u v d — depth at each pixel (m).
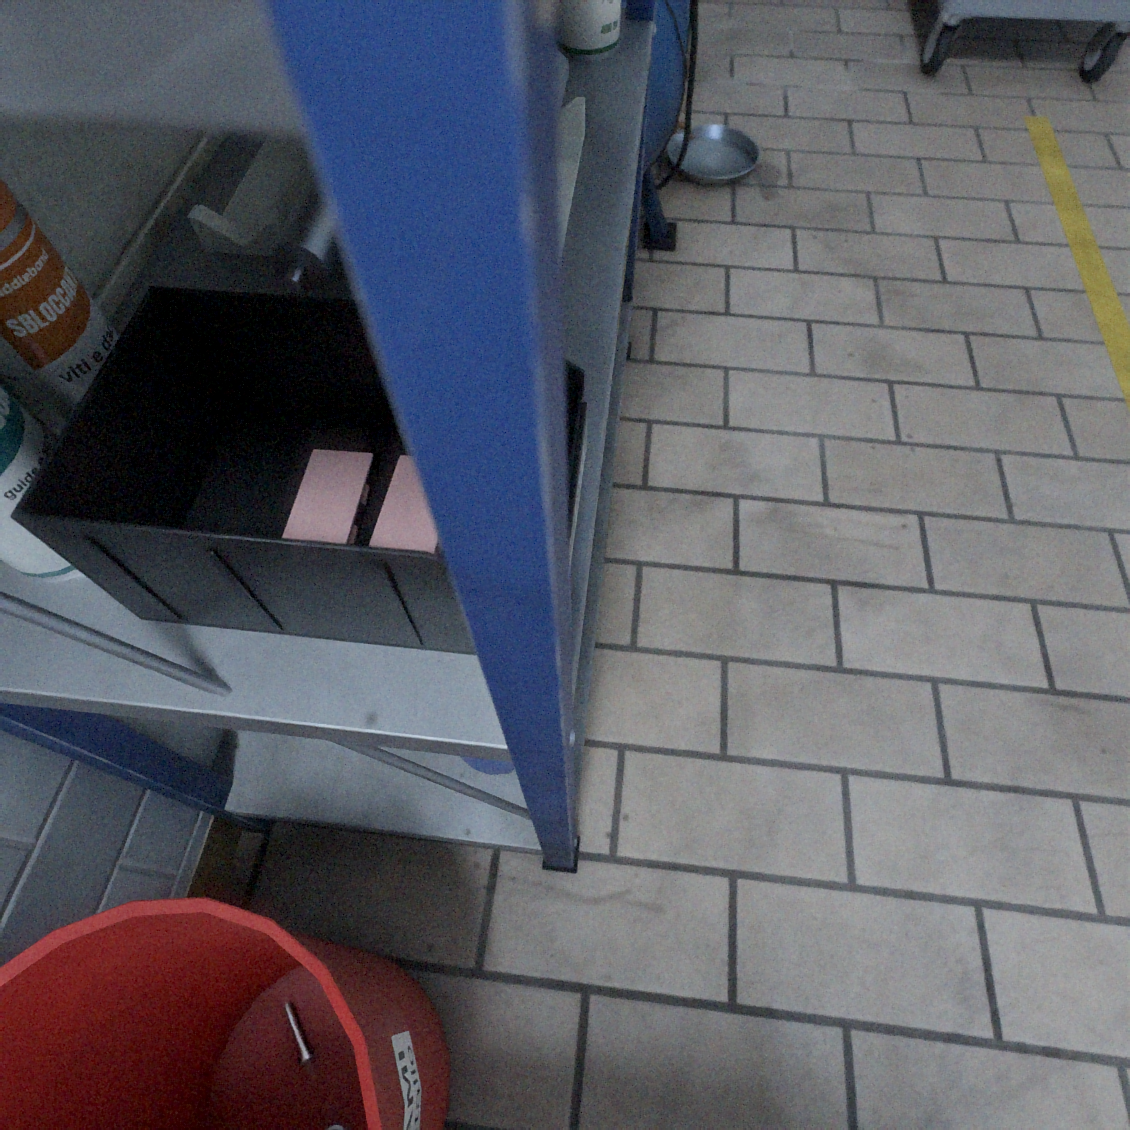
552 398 0.142
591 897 0.750
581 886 0.755
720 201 1.340
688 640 0.894
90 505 0.345
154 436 0.386
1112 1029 0.688
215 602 0.359
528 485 0.152
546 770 0.378
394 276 0.108
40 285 0.355
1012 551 0.955
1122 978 0.709
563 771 0.376
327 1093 0.666
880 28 1.664
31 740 0.478
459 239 0.101
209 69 0.087
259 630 0.386
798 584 0.932
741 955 0.721
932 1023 0.691
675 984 0.709
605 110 0.646
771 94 1.526
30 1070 0.458
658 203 1.232
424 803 0.692
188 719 0.382
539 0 0.083
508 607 0.207
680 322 1.177
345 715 0.366
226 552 0.308
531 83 0.087
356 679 0.376
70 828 0.527
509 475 0.150
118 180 0.520
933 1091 0.665
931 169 1.386
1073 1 1.377
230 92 0.089
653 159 1.052
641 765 0.818
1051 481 1.012
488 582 0.194
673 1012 0.698
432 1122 0.558
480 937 0.732
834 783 0.806
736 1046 0.683
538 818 0.510
